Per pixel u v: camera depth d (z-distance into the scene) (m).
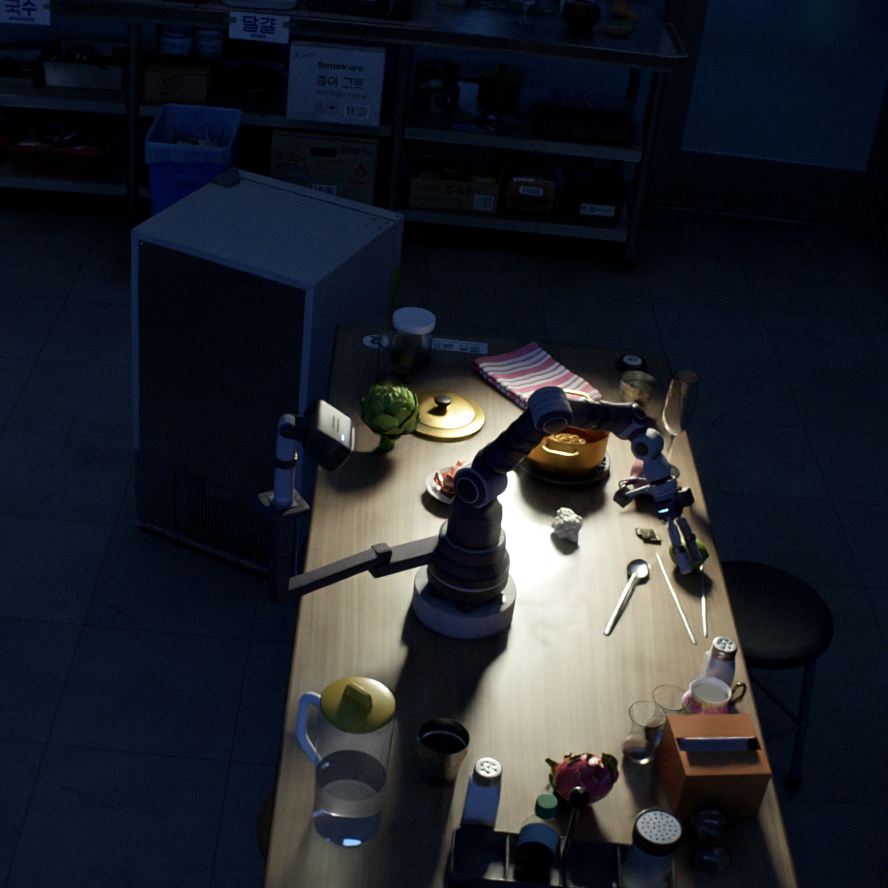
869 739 3.306
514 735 2.139
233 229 3.283
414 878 1.889
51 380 4.255
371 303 3.427
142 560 3.591
